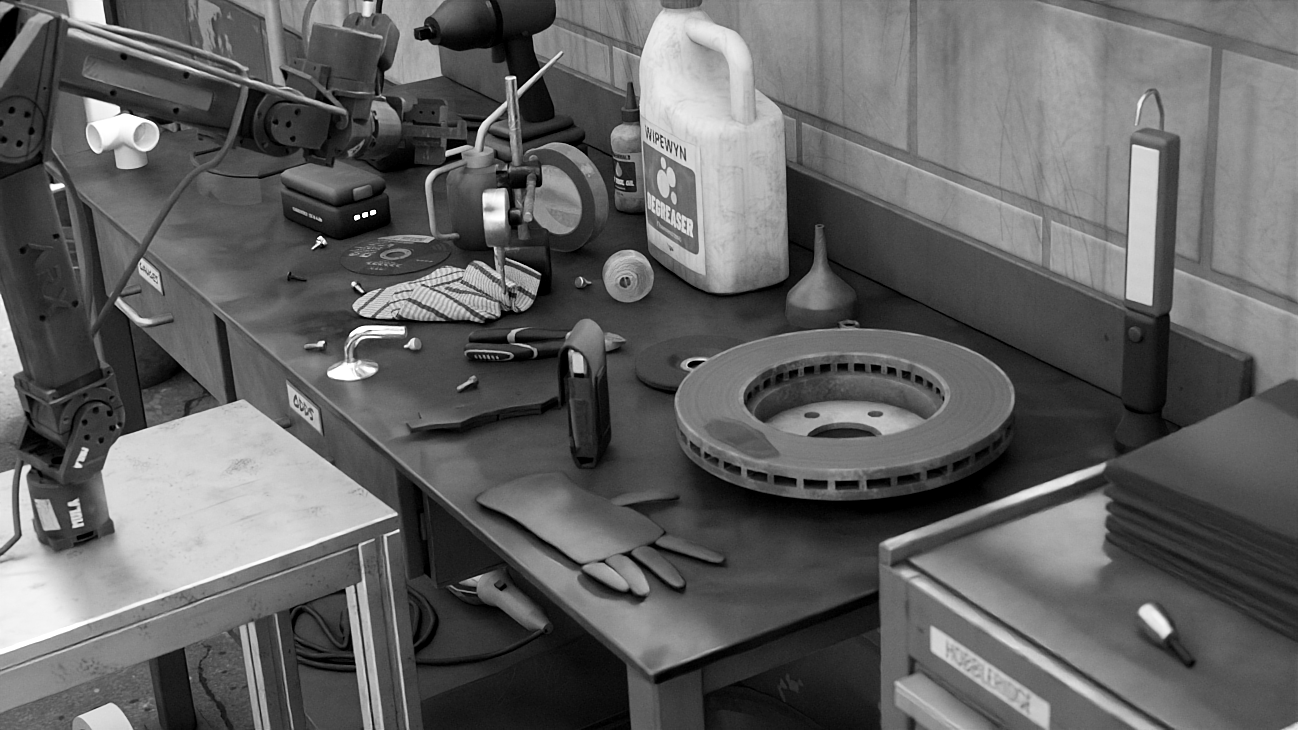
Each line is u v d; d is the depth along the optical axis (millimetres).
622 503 1754
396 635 1818
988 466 1799
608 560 1669
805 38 2232
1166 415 1857
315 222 2437
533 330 2093
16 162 1611
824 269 2103
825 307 2091
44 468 1738
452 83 2992
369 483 2049
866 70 2151
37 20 1605
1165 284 1736
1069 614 1260
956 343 2044
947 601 1290
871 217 2176
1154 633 1215
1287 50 1653
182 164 2712
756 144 2129
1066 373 1965
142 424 2886
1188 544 1276
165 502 1821
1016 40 1935
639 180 2419
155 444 1931
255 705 2116
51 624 1638
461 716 2664
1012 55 1945
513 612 2836
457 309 2153
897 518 1722
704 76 2194
